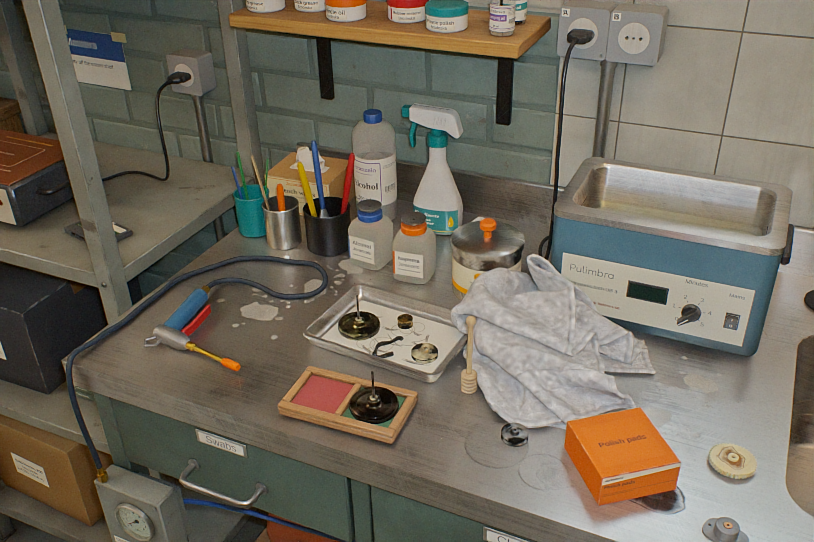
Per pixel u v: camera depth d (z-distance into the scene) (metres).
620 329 1.041
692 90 1.169
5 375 1.640
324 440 0.943
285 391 1.020
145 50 1.580
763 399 0.988
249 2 1.250
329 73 1.409
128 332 1.136
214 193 1.489
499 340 1.013
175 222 1.394
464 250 1.132
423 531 0.970
